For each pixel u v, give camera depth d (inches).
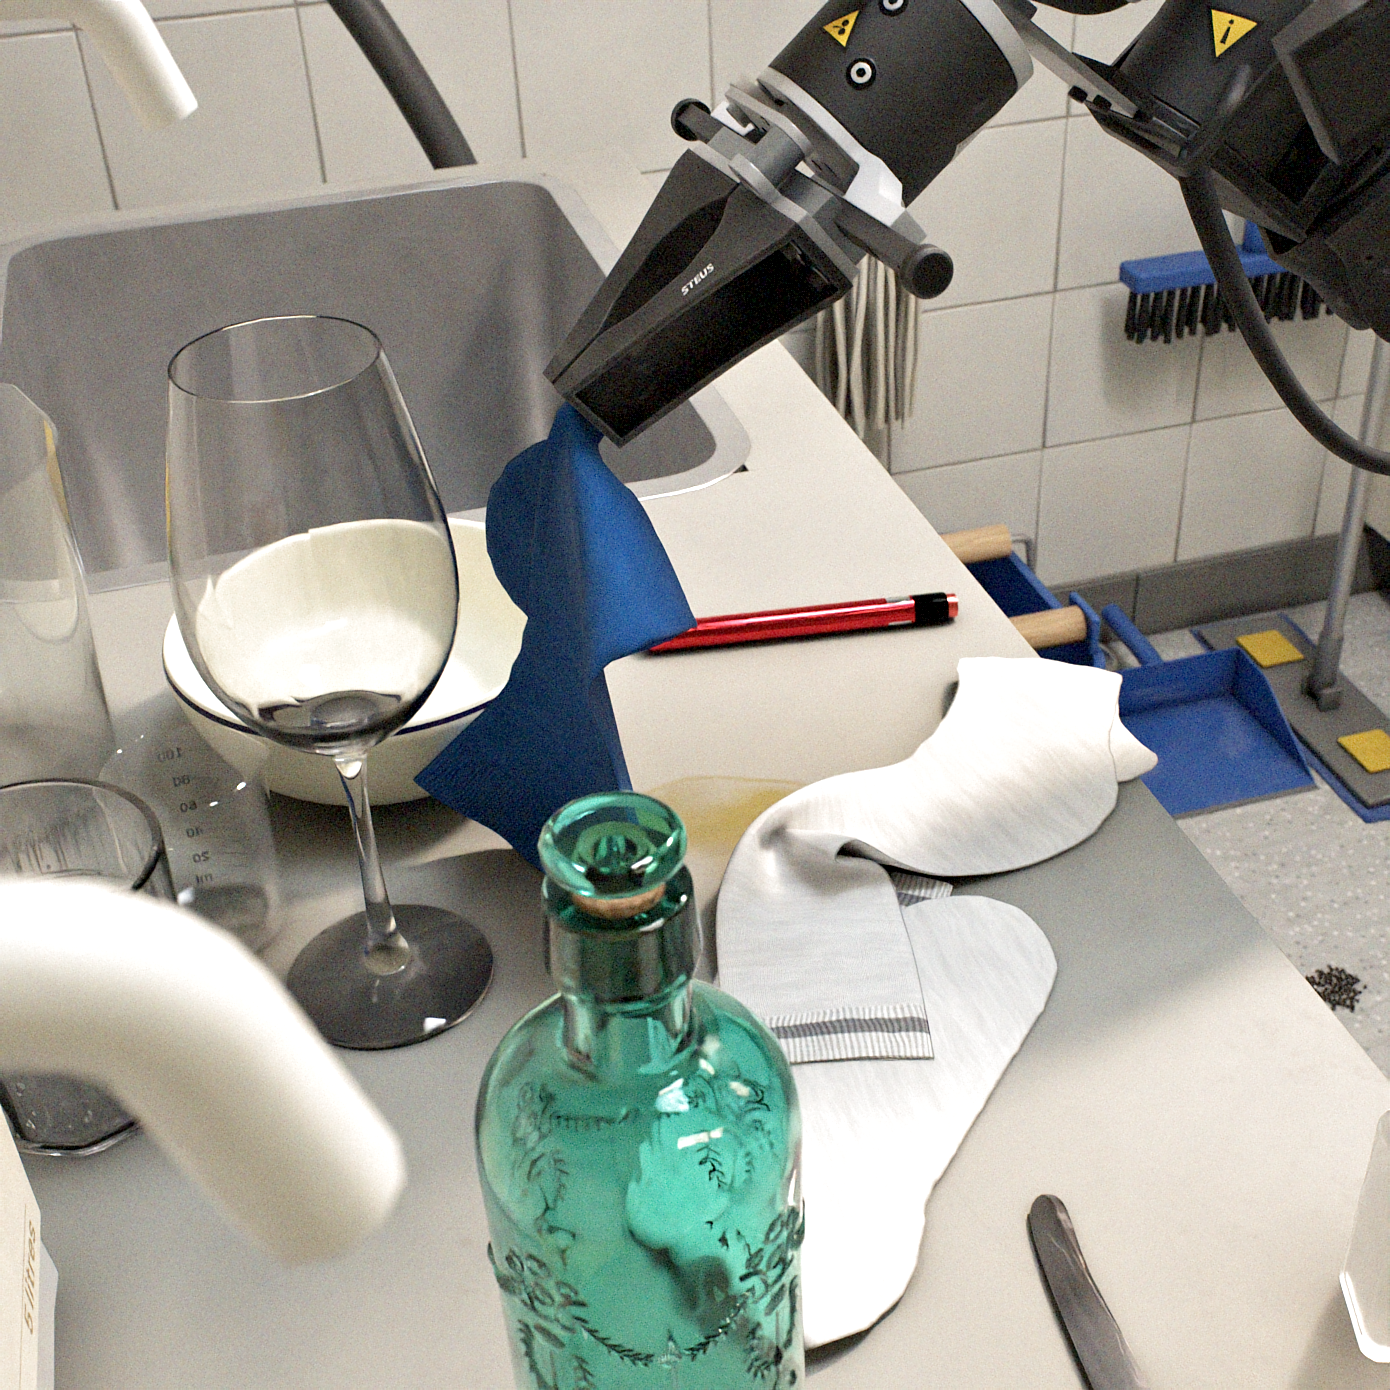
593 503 20.49
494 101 71.17
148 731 29.18
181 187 69.62
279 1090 4.26
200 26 66.71
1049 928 24.44
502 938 24.72
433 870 25.98
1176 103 20.70
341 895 25.60
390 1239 20.57
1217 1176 20.84
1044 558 91.02
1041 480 88.46
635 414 20.76
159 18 66.20
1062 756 27.26
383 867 26.08
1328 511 94.55
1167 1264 19.86
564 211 48.69
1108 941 24.18
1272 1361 18.81
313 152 70.29
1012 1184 20.86
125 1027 3.98
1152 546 92.56
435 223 51.20
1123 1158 21.11
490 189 51.14
